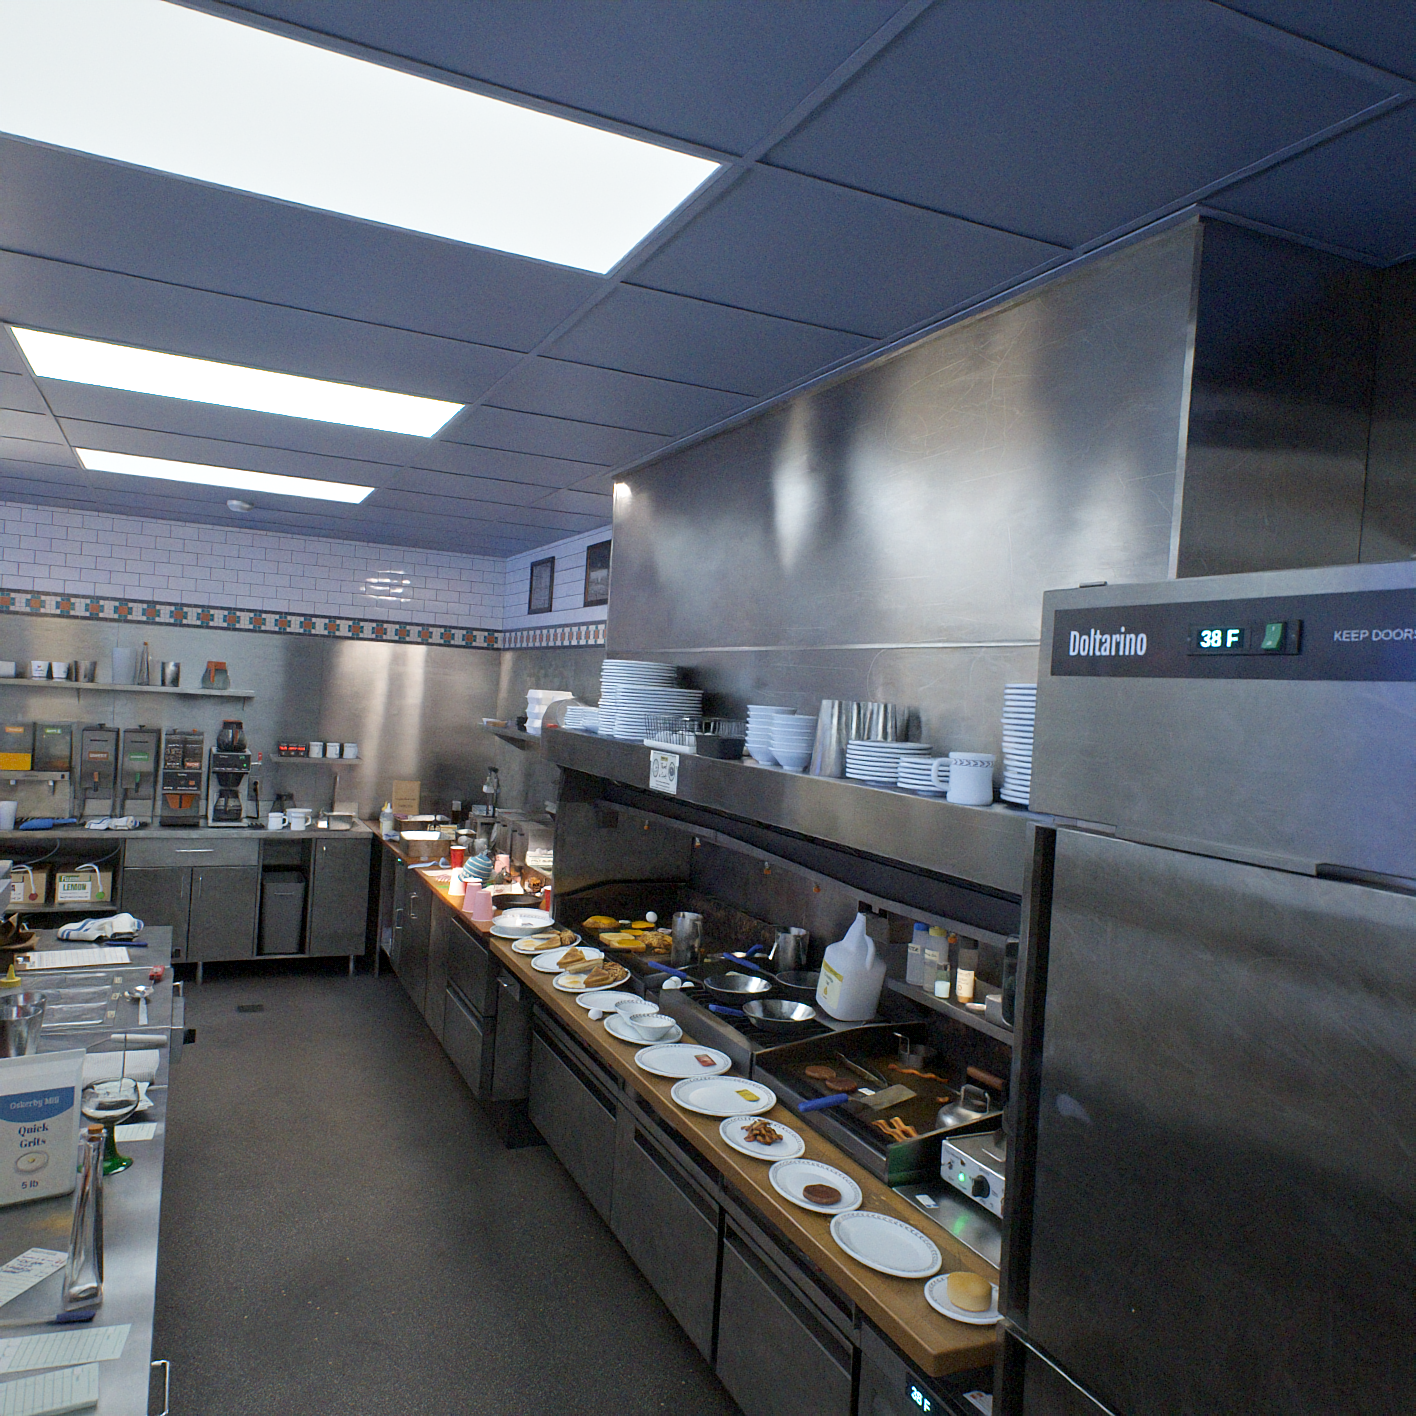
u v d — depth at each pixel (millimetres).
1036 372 2291
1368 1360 1231
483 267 2379
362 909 6894
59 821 6267
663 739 3404
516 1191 4174
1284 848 1343
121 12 1553
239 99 1758
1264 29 1418
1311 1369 1289
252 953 6669
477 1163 4392
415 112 1755
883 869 2734
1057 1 1389
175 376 3479
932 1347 1769
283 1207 3956
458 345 2941
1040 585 2245
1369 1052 1241
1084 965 1623
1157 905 1510
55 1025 3018
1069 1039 1644
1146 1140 1509
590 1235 3878
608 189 1973
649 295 2478
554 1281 3571
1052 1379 1647
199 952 6533
